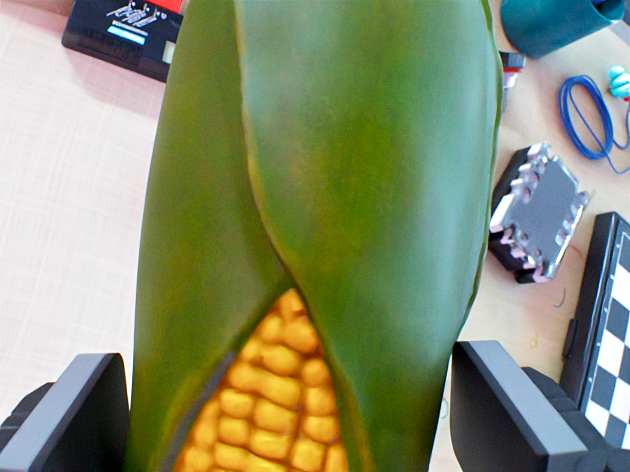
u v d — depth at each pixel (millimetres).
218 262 78
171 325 82
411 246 79
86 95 372
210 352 77
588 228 592
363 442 76
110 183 371
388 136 77
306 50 78
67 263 352
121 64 380
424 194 80
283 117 76
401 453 81
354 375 75
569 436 71
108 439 95
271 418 76
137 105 387
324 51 78
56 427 78
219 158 80
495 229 492
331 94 76
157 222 88
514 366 91
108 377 96
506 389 84
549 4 524
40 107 357
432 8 85
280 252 73
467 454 97
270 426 76
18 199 344
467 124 88
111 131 376
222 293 78
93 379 91
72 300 350
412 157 79
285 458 77
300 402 77
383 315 77
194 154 84
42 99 359
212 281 78
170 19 381
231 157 79
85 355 100
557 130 592
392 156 77
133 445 87
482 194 98
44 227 349
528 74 583
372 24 79
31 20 362
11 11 356
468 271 99
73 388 88
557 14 523
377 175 76
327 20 79
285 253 73
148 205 92
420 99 81
